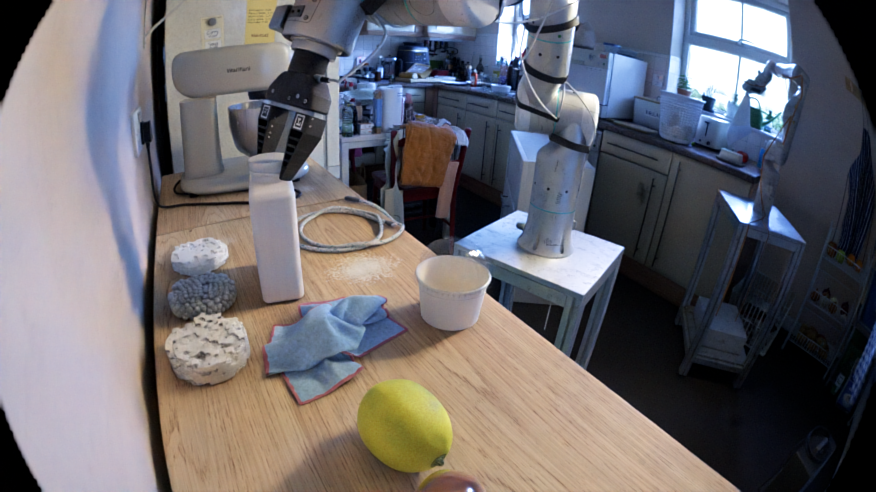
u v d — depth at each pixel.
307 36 0.448
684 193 2.015
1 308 0.102
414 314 0.554
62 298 0.202
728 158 1.775
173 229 0.739
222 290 0.532
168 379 0.400
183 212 0.816
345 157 2.233
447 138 2.160
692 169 1.939
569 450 0.364
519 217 1.315
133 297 0.460
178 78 0.794
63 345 0.185
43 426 0.116
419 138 2.095
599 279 1.010
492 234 1.187
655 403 1.559
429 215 2.700
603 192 2.499
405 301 0.580
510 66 3.580
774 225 1.338
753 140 2.017
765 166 1.365
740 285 2.054
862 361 0.990
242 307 0.537
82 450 0.158
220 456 0.326
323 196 0.926
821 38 1.257
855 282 1.479
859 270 1.370
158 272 0.595
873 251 1.278
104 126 0.393
